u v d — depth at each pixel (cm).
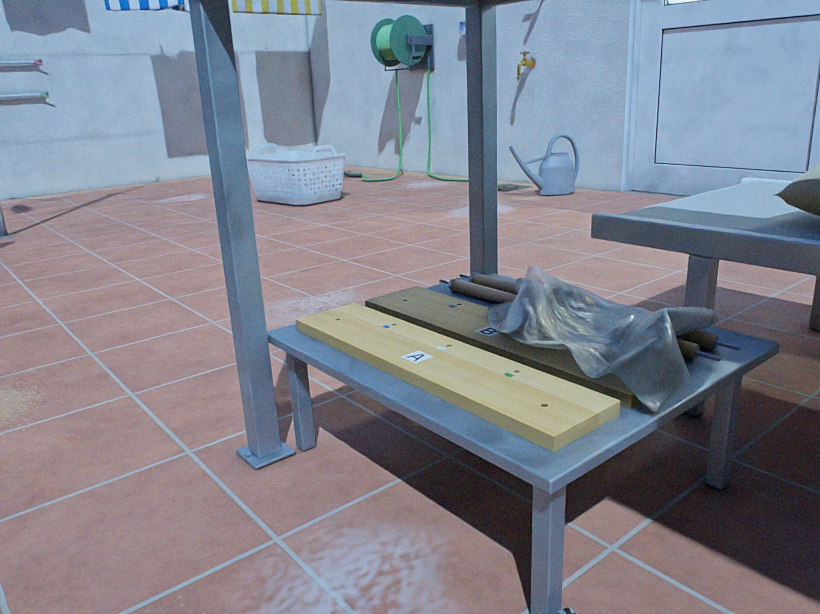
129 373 139.9
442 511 89.5
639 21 318.3
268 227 290.7
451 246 240.2
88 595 76.5
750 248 97.0
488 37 114.0
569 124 357.9
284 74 527.5
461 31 393.7
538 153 379.0
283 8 453.9
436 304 104.7
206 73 85.6
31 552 84.4
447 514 88.8
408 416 75.5
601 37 330.6
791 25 268.6
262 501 93.4
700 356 85.1
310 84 543.9
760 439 103.4
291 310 176.5
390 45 406.3
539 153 378.4
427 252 232.9
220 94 86.6
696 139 311.4
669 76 314.3
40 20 413.9
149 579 78.8
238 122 89.0
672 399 74.0
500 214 296.5
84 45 432.9
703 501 88.9
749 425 107.7
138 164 471.4
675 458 99.4
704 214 115.0
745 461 97.7
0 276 227.0
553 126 366.4
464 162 427.4
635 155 336.8
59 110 432.0
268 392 101.2
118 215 341.3
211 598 75.4
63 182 442.9
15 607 75.0
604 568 77.4
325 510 90.8
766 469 95.4
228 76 86.7
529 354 83.6
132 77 456.2
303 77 538.5
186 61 477.0
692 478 94.2
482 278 117.4
